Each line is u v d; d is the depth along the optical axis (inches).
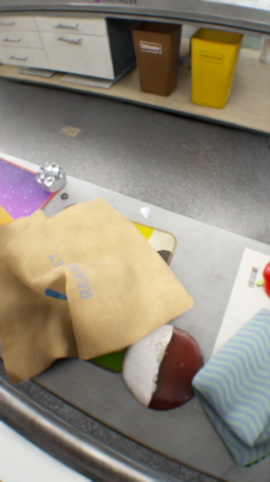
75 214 17.14
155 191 65.48
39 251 14.92
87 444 10.82
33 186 19.75
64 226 16.79
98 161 72.40
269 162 70.17
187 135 77.63
